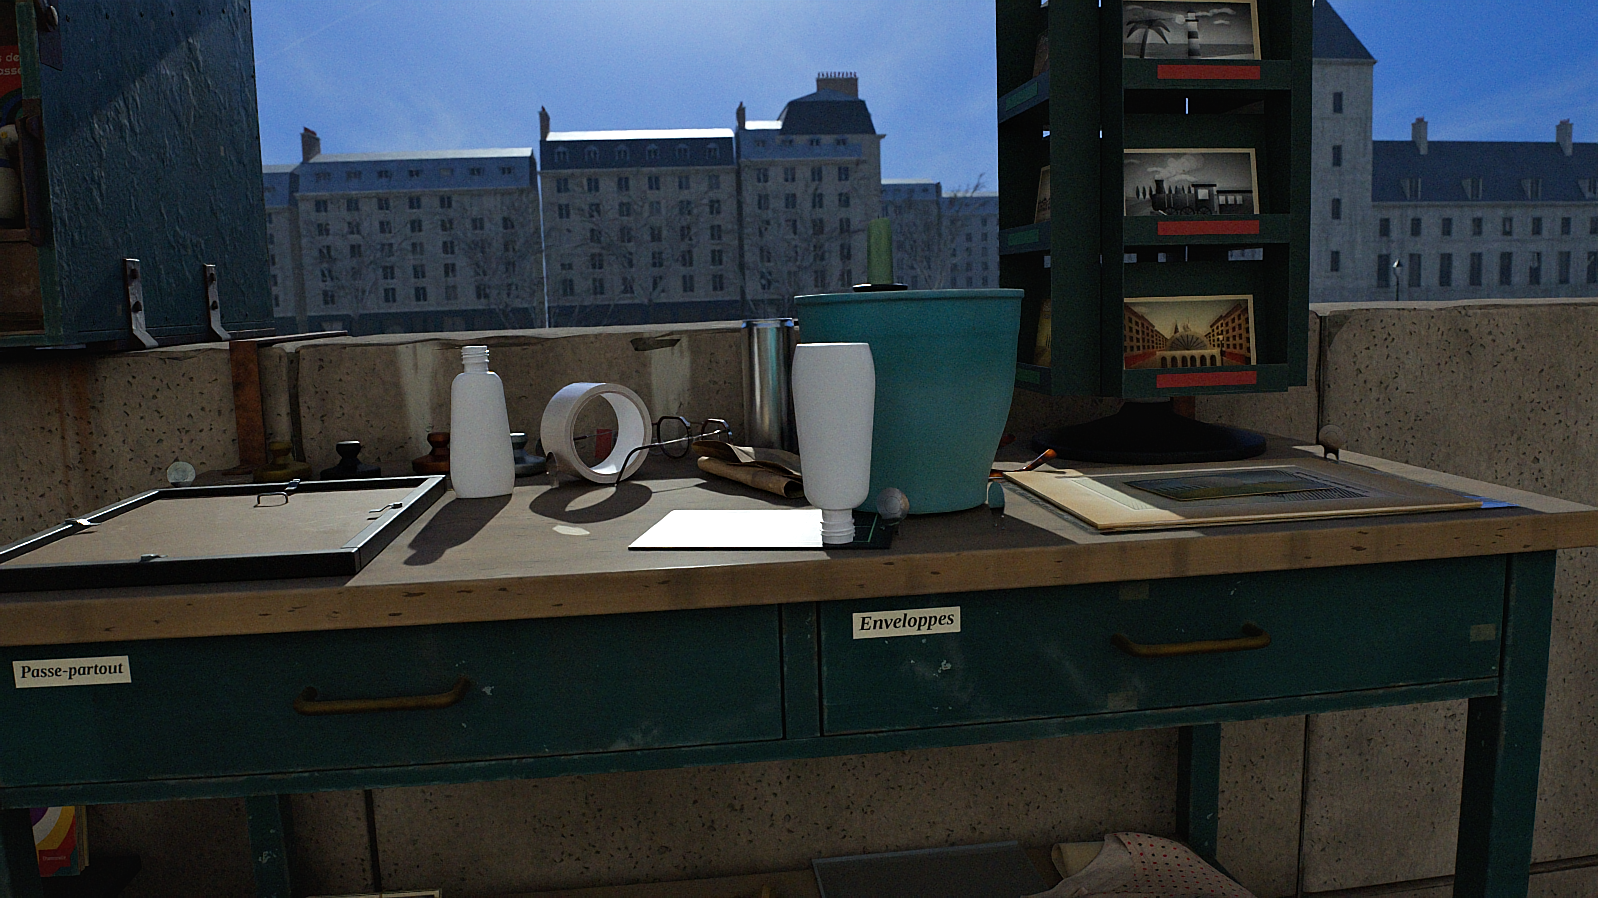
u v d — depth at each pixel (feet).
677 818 4.593
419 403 4.254
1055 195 3.492
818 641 2.577
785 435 3.966
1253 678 2.680
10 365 4.057
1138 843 4.425
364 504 3.106
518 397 4.293
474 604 2.342
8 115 5.450
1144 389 3.437
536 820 4.523
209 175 5.059
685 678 2.512
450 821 4.483
